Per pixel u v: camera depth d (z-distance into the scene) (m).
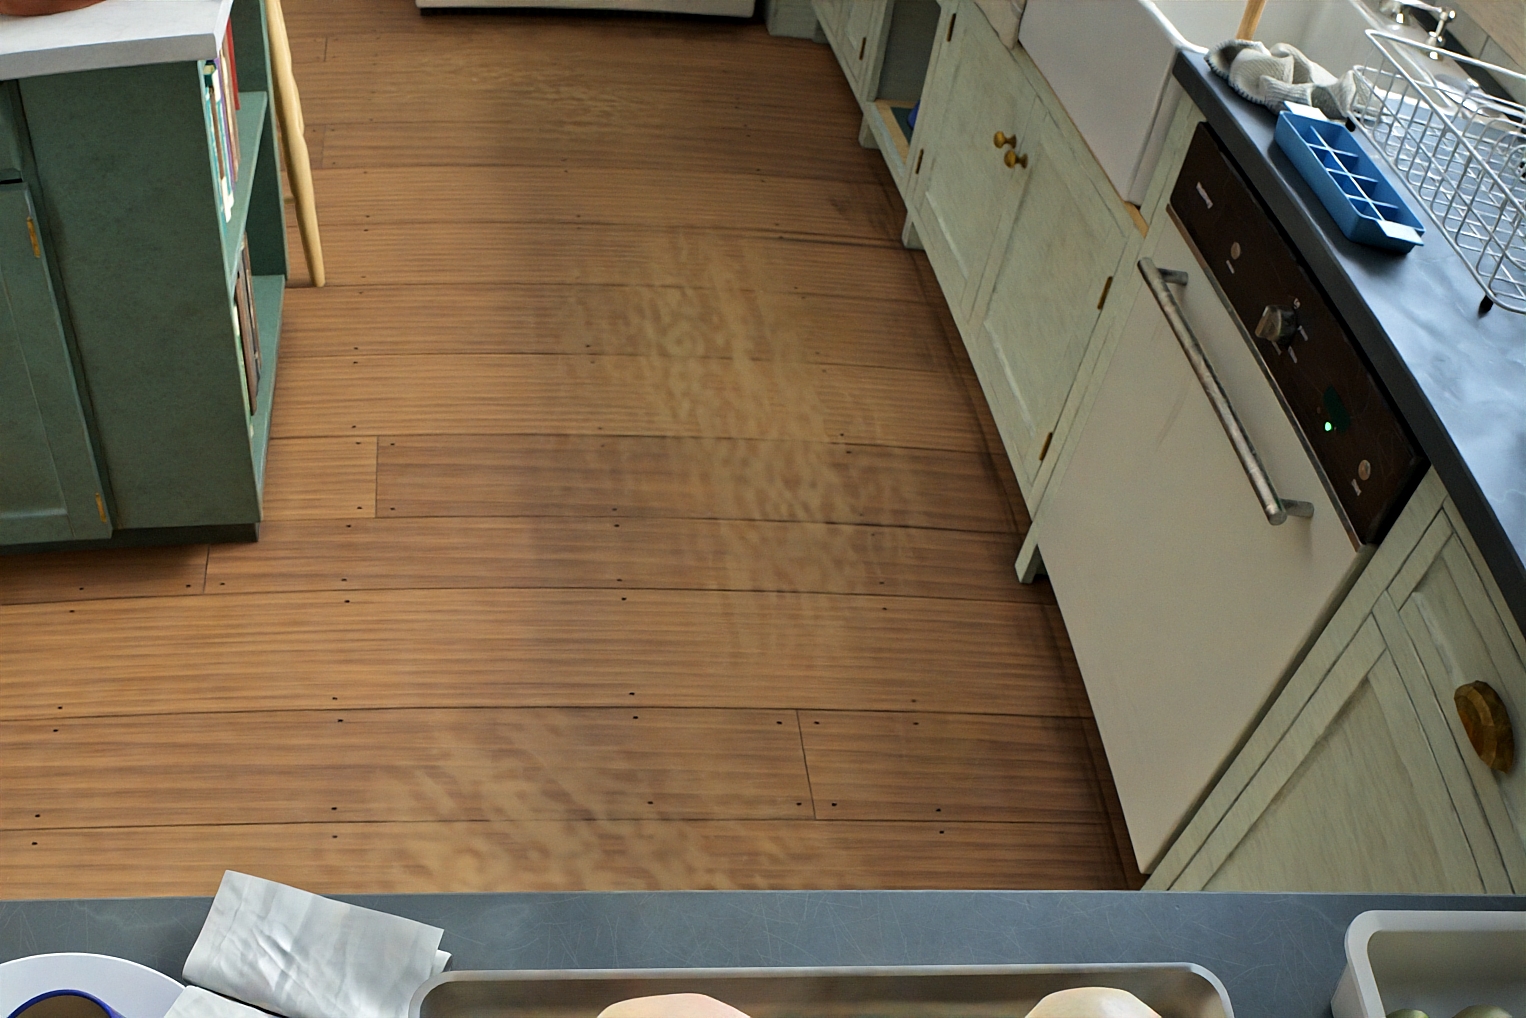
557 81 2.867
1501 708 1.010
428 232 2.556
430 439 2.262
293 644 2.054
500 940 0.779
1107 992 0.640
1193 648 1.563
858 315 2.443
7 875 1.875
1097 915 0.785
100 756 1.965
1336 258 1.139
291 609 2.087
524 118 2.779
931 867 1.873
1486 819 1.049
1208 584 1.512
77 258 1.603
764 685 2.016
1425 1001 0.750
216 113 1.644
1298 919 0.783
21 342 1.691
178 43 1.299
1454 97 1.367
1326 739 1.312
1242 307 1.341
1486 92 1.404
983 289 2.142
